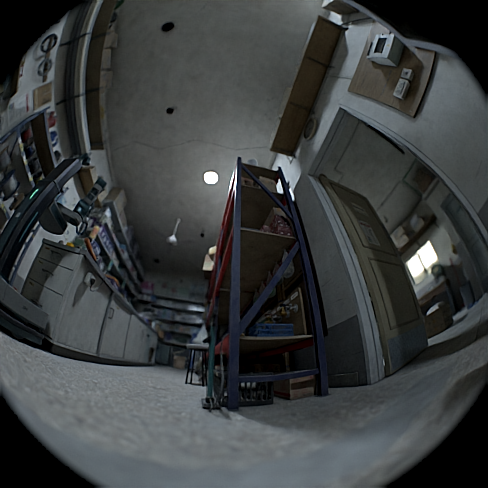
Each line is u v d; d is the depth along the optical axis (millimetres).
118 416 255
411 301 1035
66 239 2090
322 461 113
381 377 607
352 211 1563
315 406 530
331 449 149
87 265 1029
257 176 2306
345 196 1739
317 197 1626
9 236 334
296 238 1502
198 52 1680
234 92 2291
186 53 1668
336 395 629
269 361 1985
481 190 182
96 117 1763
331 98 1344
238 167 1948
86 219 1192
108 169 3075
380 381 575
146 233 4992
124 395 486
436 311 1134
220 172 3533
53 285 736
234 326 895
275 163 3113
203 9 980
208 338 912
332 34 881
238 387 687
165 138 2885
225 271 1937
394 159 2479
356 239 1267
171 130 2772
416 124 499
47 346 498
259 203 2009
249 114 2603
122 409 321
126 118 2428
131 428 215
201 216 4489
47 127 819
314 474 77
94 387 406
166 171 3458
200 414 494
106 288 1344
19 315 301
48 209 645
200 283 6878
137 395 562
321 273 1404
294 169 2242
